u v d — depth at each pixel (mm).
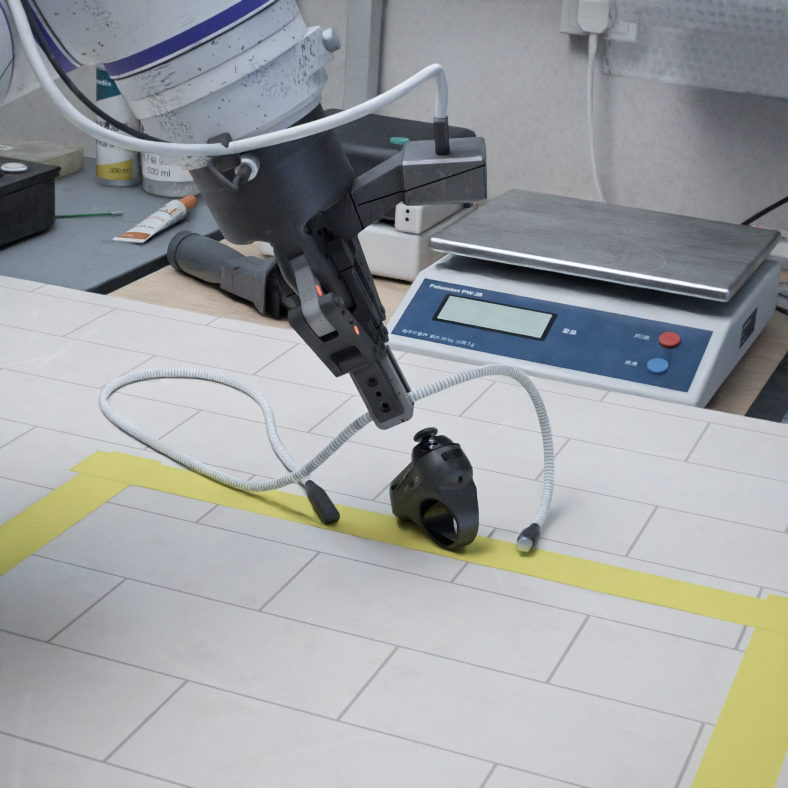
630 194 1878
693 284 1369
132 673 781
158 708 755
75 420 1060
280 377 1153
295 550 910
